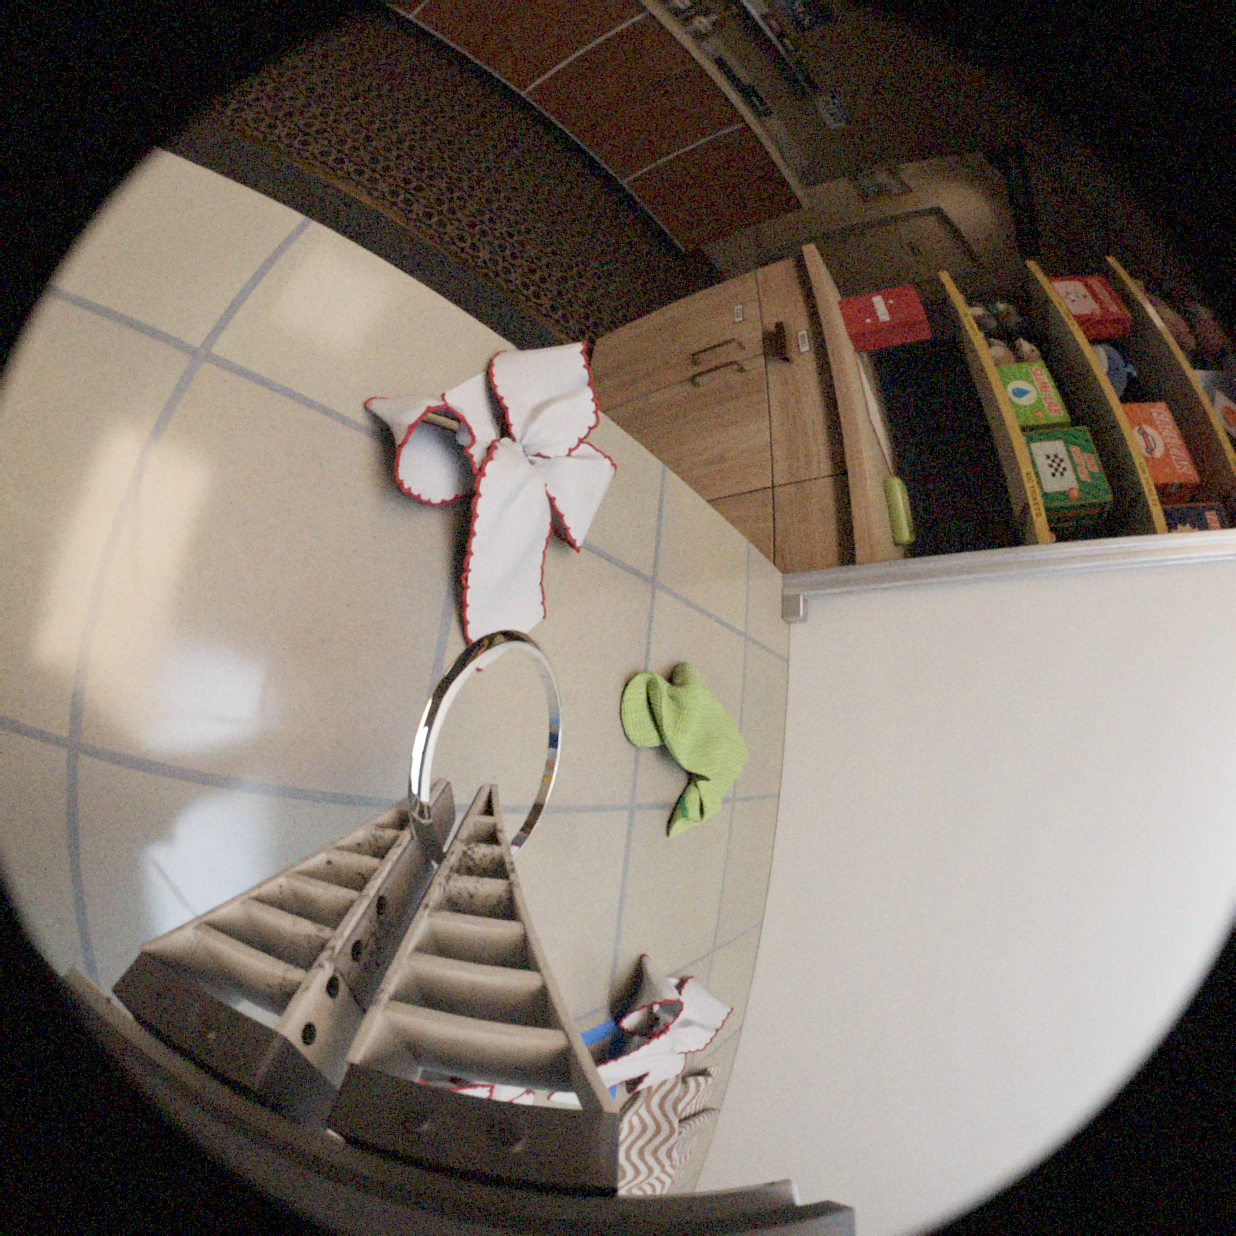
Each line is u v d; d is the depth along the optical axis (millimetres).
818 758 548
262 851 147
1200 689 244
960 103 929
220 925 56
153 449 116
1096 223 1009
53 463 76
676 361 1175
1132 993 188
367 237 871
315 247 161
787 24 830
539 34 806
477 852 97
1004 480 966
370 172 822
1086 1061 184
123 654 109
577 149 1527
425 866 103
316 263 164
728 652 472
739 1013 477
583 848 297
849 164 1676
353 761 189
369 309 194
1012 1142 182
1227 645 221
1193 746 238
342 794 182
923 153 1391
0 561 59
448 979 63
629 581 356
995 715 424
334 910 75
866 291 2871
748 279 1096
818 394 879
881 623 540
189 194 90
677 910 378
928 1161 235
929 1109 283
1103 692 340
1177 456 474
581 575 316
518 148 1293
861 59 918
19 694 66
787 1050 435
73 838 76
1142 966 195
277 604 166
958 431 1072
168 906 104
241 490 152
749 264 3435
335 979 57
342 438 190
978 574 447
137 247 80
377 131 791
